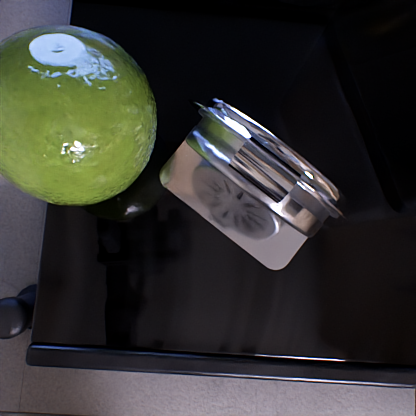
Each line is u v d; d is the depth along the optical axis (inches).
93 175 4.57
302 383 8.33
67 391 8.10
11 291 8.28
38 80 4.06
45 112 4.05
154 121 5.09
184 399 8.19
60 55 4.23
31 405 8.04
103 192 4.99
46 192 4.72
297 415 8.25
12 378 8.08
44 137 4.11
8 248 8.37
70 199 4.90
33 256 8.38
